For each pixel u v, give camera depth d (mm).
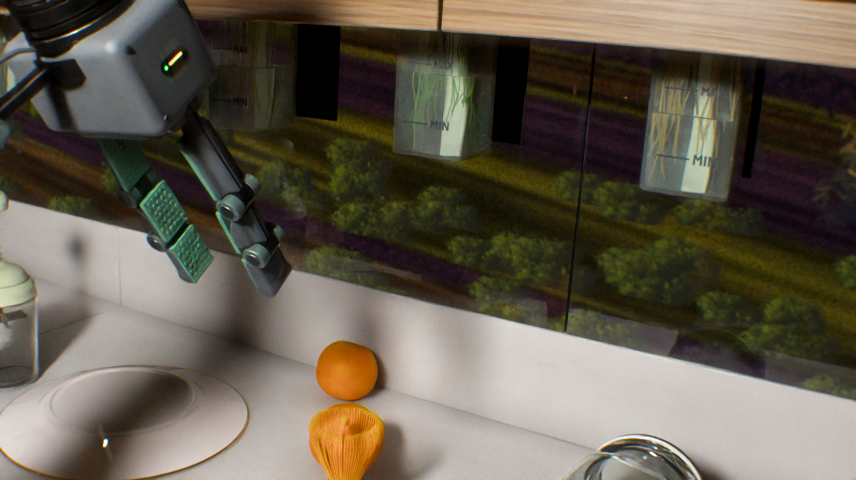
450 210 895
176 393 887
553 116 816
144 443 792
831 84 682
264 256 494
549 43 802
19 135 1246
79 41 391
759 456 776
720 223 756
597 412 853
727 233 754
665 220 781
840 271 710
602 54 778
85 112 425
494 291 889
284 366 1028
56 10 379
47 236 1253
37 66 407
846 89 677
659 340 808
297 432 868
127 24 389
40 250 1269
